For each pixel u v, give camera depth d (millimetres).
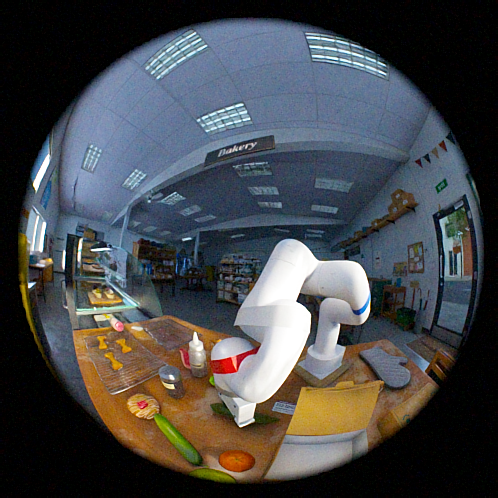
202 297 4998
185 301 4098
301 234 9787
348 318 295
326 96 902
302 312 162
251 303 200
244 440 78
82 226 2983
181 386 207
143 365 242
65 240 2111
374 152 1377
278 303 178
